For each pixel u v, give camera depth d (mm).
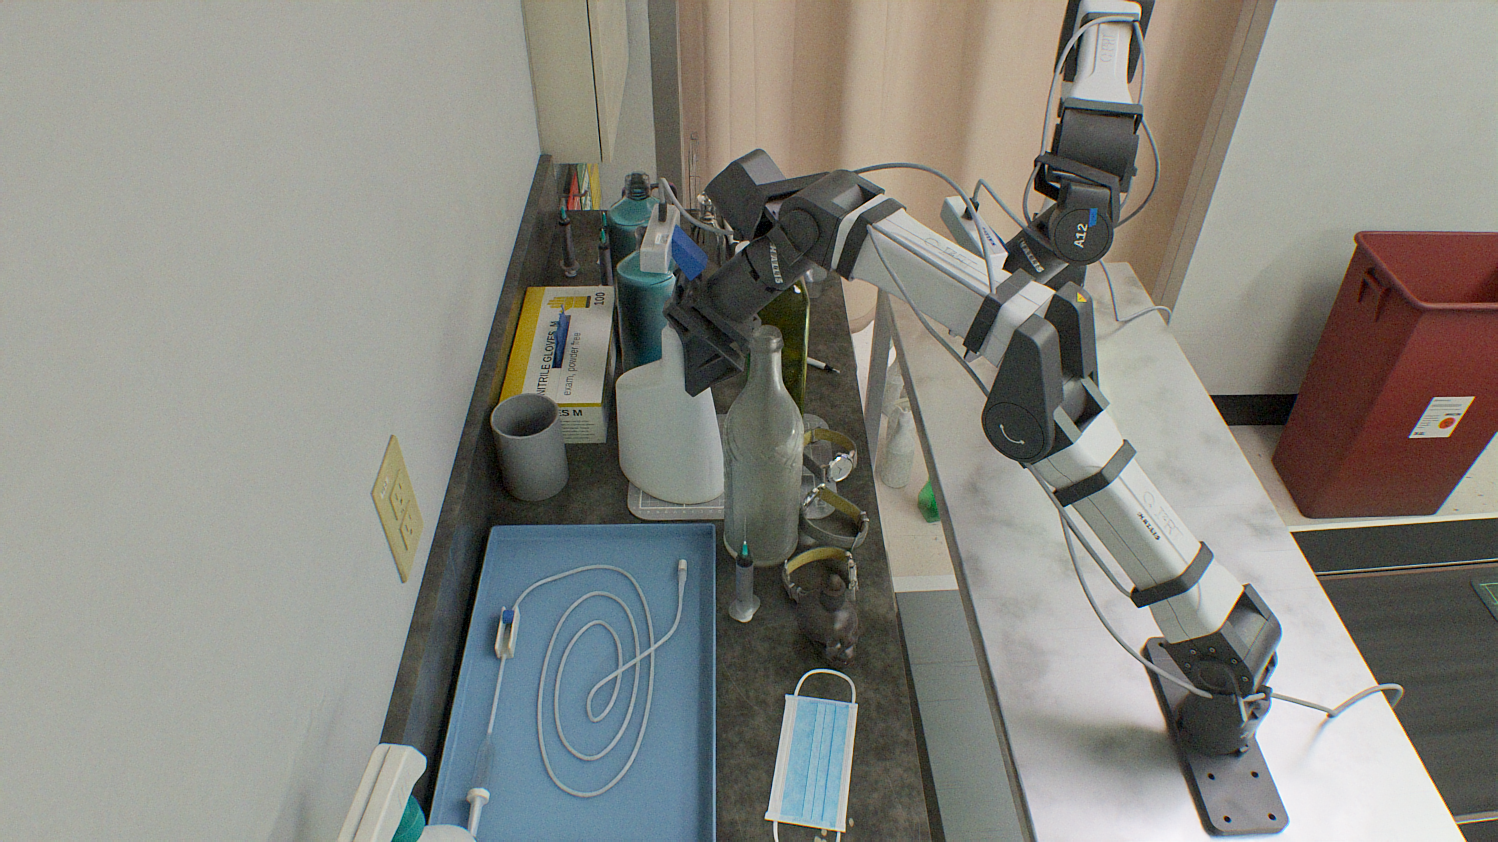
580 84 1497
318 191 700
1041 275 1004
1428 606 1938
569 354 1246
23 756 388
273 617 623
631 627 1016
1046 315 819
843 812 871
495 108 1257
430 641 897
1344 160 2091
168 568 502
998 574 1043
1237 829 824
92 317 441
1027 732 906
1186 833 832
